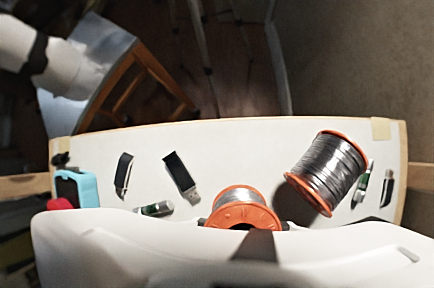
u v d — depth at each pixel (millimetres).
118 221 71
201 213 155
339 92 319
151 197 163
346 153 87
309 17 353
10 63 112
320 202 85
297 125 144
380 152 126
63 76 242
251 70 862
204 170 156
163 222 82
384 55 143
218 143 154
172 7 369
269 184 147
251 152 150
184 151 159
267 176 147
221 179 153
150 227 71
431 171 75
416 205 100
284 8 508
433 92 71
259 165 148
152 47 962
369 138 129
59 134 274
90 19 281
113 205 171
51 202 127
